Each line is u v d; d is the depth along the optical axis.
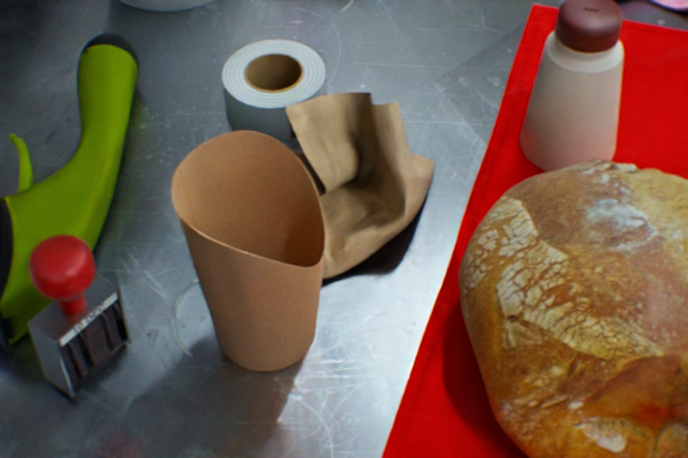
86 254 0.600
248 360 0.658
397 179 0.700
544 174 0.668
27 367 0.670
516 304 0.603
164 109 0.811
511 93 0.815
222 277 0.596
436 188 0.758
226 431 0.641
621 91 0.814
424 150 0.781
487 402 0.650
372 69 0.835
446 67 0.835
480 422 0.641
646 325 0.573
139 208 0.750
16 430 0.643
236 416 0.647
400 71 0.833
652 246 0.589
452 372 0.663
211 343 0.679
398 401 0.652
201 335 0.683
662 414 0.580
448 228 0.735
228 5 0.885
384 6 0.882
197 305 0.698
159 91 0.823
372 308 0.695
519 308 0.601
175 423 0.644
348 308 0.695
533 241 0.618
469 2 0.884
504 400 0.602
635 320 0.575
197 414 0.648
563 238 0.608
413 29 0.864
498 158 0.774
